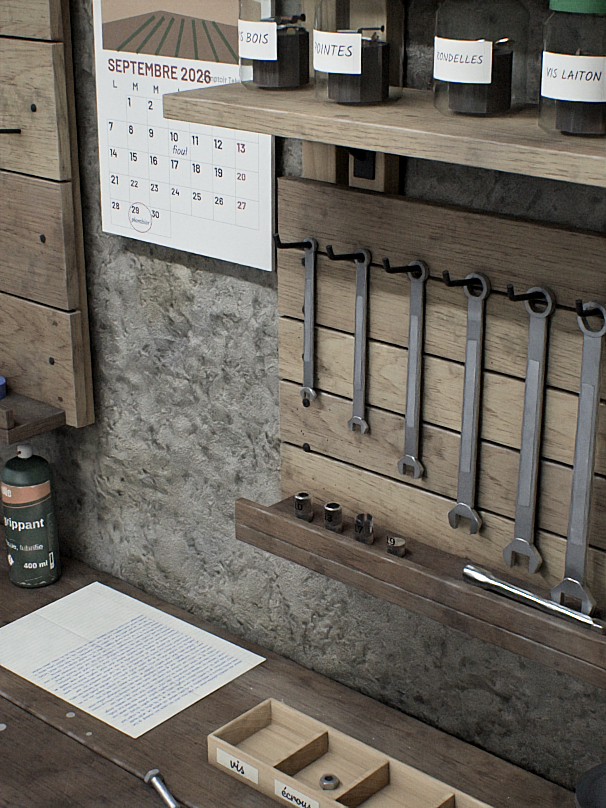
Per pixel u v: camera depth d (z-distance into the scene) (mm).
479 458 1321
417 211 1289
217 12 1434
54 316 1705
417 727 1517
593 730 1393
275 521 1402
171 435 1705
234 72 1440
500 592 1291
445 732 1530
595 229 1234
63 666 1633
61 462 1866
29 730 1514
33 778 1434
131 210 1603
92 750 1487
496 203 1298
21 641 1686
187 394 1672
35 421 1711
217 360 1615
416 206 1288
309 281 1394
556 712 1416
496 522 1328
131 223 1609
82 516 1884
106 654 1657
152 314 1667
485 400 1297
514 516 1312
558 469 1263
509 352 1264
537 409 1248
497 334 1267
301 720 1480
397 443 1385
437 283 1297
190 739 1498
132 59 1537
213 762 1451
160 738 1500
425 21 1292
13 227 1712
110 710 1547
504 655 1437
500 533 1329
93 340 1760
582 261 1186
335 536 1356
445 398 1328
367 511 1439
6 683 1602
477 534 1348
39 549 1791
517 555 1322
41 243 1683
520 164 1023
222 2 1426
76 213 1679
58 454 1867
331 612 1598
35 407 1752
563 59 1015
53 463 1882
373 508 1432
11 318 1767
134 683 1598
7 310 1768
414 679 1539
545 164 1009
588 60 1006
